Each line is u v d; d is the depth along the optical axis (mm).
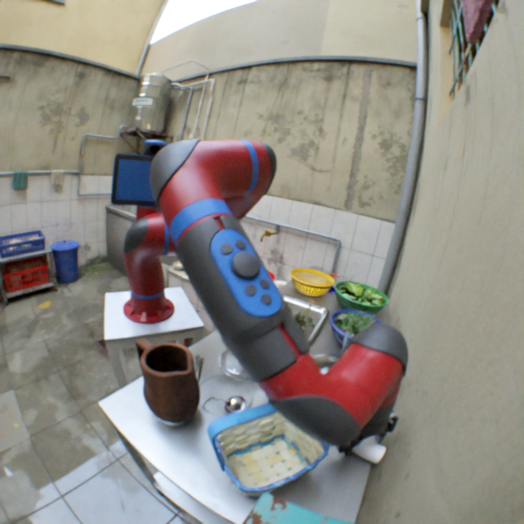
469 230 381
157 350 410
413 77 1393
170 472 268
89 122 1858
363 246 1842
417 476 193
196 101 2335
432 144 992
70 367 988
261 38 2111
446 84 784
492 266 256
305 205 1997
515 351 147
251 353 210
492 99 271
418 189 1329
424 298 611
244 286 228
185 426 387
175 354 433
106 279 2227
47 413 603
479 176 355
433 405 283
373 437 424
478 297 279
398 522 141
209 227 249
